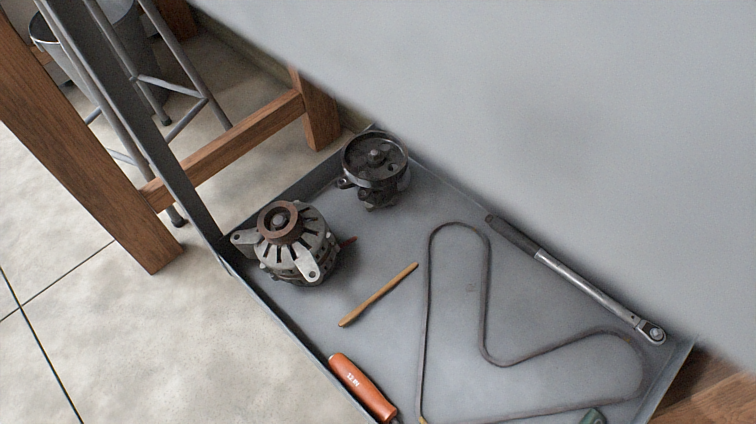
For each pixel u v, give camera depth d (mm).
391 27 85
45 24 1138
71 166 726
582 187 75
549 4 59
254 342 900
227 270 840
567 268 807
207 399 839
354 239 864
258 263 868
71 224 1093
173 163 655
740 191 56
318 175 930
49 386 864
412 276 836
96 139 732
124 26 1098
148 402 840
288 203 731
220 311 942
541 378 719
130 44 1135
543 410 681
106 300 968
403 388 722
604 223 77
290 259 727
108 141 1255
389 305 805
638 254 75
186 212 687
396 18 83
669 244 69
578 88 64
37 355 902
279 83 1360
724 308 69
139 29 1159
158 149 623
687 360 775
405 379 730
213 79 1389
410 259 857
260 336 906
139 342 910
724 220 60
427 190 949
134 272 1006
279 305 815
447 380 725
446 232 887
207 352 892
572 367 726
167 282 987
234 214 1086
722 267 65
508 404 699
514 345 752
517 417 677
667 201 65
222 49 1478
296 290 831
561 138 72
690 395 642
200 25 1545
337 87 115
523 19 64
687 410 658
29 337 925
